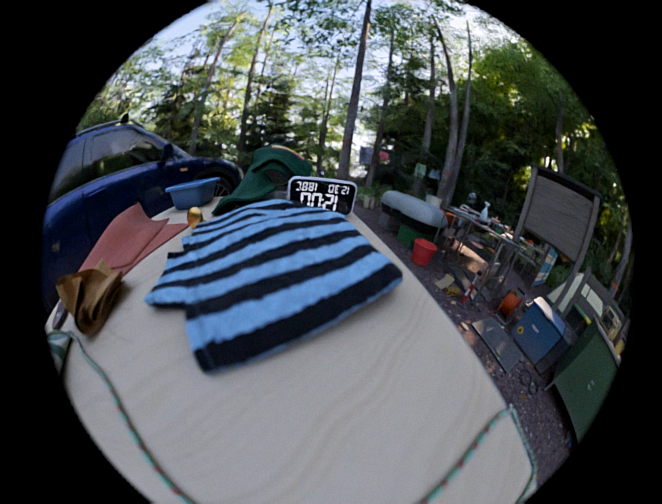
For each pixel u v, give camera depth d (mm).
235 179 1814
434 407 66
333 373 84
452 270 1666
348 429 58
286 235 149
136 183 618
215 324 76
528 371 602
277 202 233
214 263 120
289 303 98
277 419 57
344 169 3397
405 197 2234
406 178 5693
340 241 160
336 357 93
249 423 51
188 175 1138
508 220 4843
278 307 95
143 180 678
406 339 110
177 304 89
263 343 81
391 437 54
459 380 80
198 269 112
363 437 54
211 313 79
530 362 670
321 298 106
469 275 1651
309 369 84
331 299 107
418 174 3765
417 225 2015
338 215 209
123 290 81
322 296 107
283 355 89
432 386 78
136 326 64
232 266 118
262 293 98
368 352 99
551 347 500
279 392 69
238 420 51
